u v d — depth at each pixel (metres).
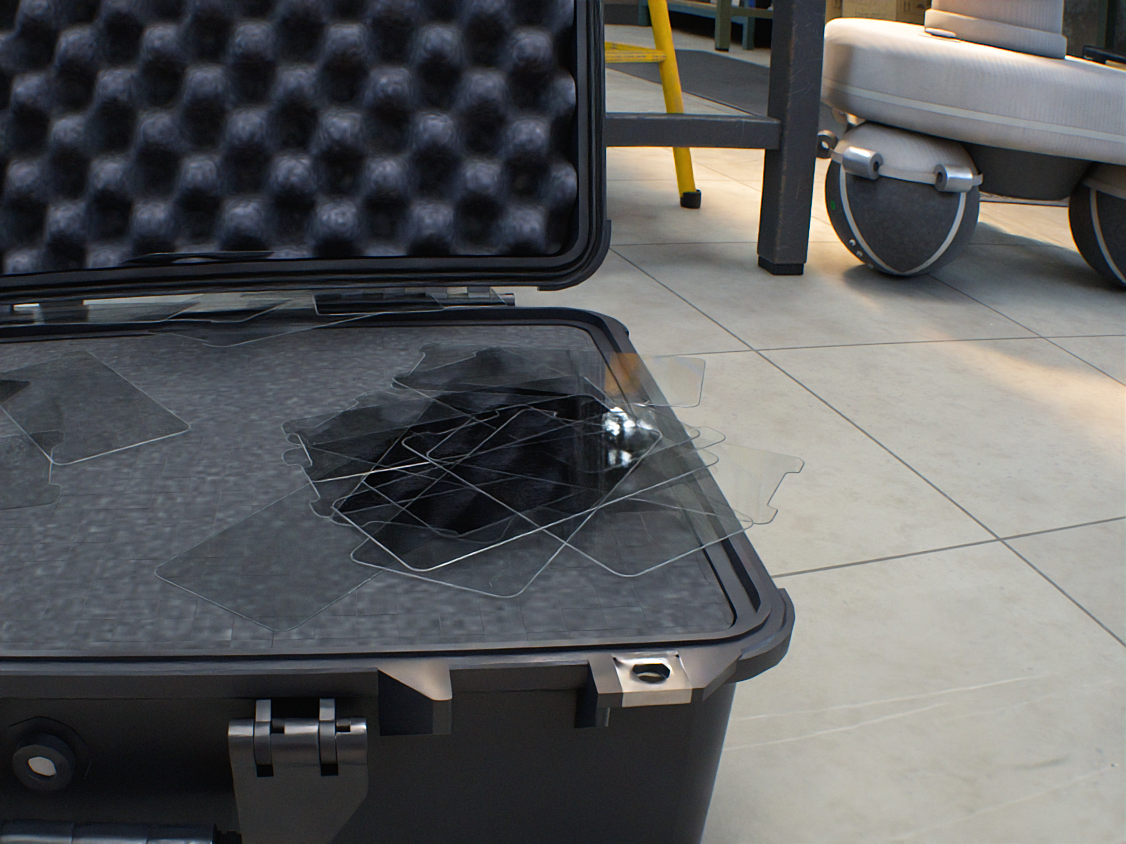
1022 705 0.519
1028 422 0.837
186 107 0.597
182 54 0.589
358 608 0.366
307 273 0.620
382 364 0.554
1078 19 2.741
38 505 0.423
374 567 0.388
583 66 0.601
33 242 0.612
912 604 0.602
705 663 0.334
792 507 0.700
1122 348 1.023
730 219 1.368
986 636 0.574
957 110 1.020
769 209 1.137
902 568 0.636
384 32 0.607
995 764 0.481
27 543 0.397
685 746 0.370
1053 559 0.647
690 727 0.366
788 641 0.352
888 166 1.071
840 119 1.426
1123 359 0.993
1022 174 1.132
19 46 0.582
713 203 1.444
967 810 0.455
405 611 0.366
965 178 1.041
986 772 0.476
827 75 1.131
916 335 1.008
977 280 1.198
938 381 0.905
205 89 0.583
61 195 0.608
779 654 0.347
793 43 1.040
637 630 0.358
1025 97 1.002
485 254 0.626
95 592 0.370
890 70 1.041
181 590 0.373
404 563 0.385
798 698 0.529
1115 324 1.095
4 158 0.593
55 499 0.426
